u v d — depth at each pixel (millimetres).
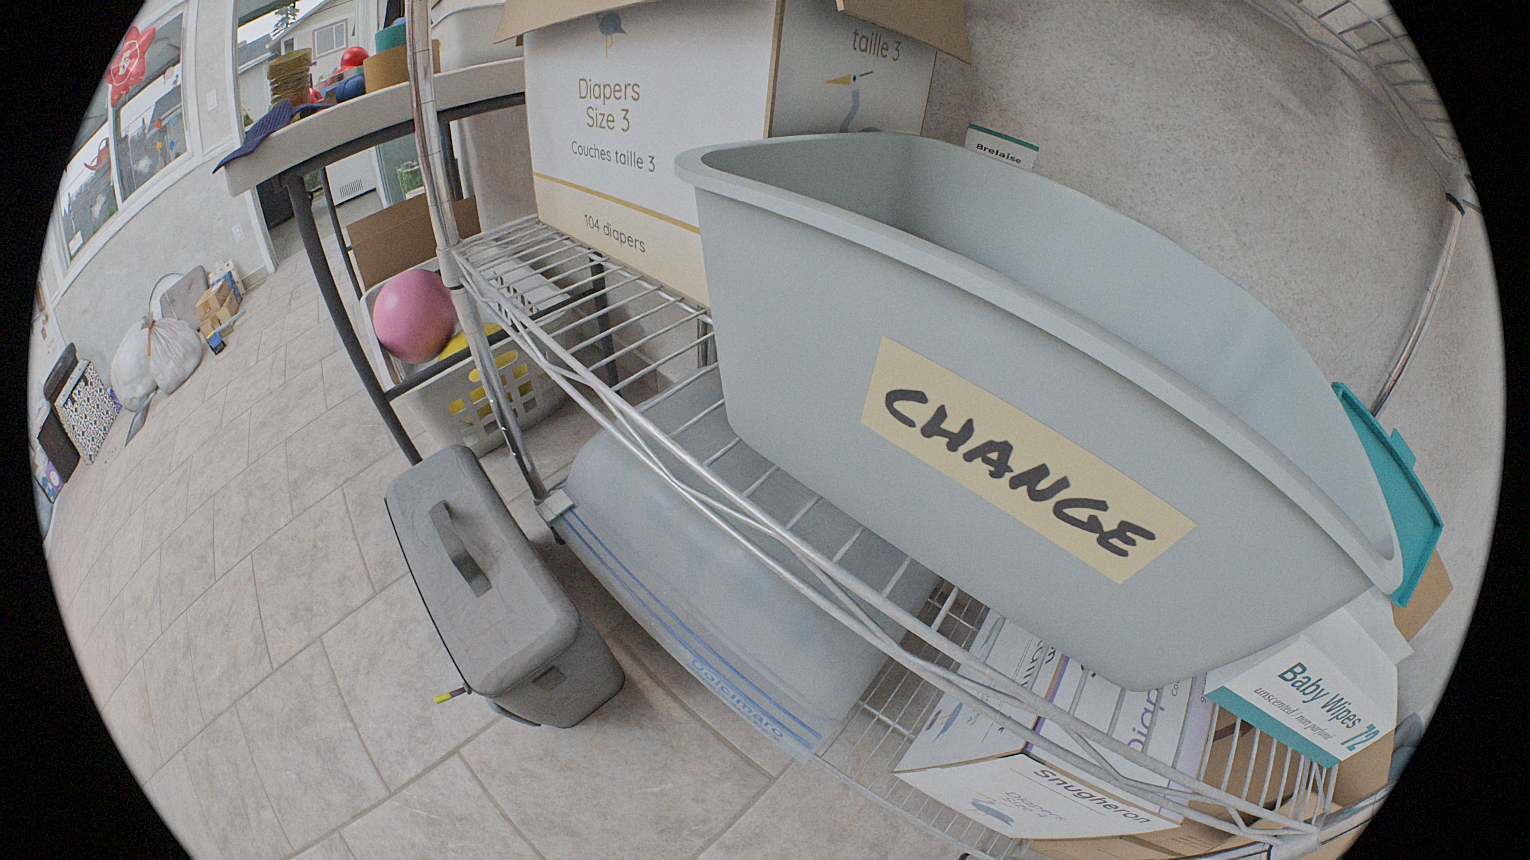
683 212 265
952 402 113
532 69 293
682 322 285
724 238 137
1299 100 117
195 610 332
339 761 320
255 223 1277
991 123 352
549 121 314
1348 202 117
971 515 131
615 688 534
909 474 141
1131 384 75
